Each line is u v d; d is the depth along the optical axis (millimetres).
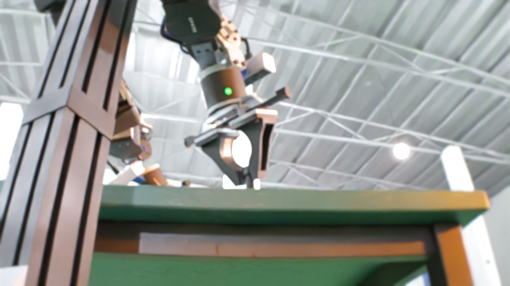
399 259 449
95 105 372
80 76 365
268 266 595
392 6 8733
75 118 357
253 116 469
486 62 9616
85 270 308
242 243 444
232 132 528
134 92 12313
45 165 309
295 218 443
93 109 368
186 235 448
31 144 337
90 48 389
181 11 436
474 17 8562
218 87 501
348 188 15764
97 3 418
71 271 306
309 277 650
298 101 11870
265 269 609
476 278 9779
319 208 429
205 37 473
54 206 309
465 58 9664
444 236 442
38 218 281
